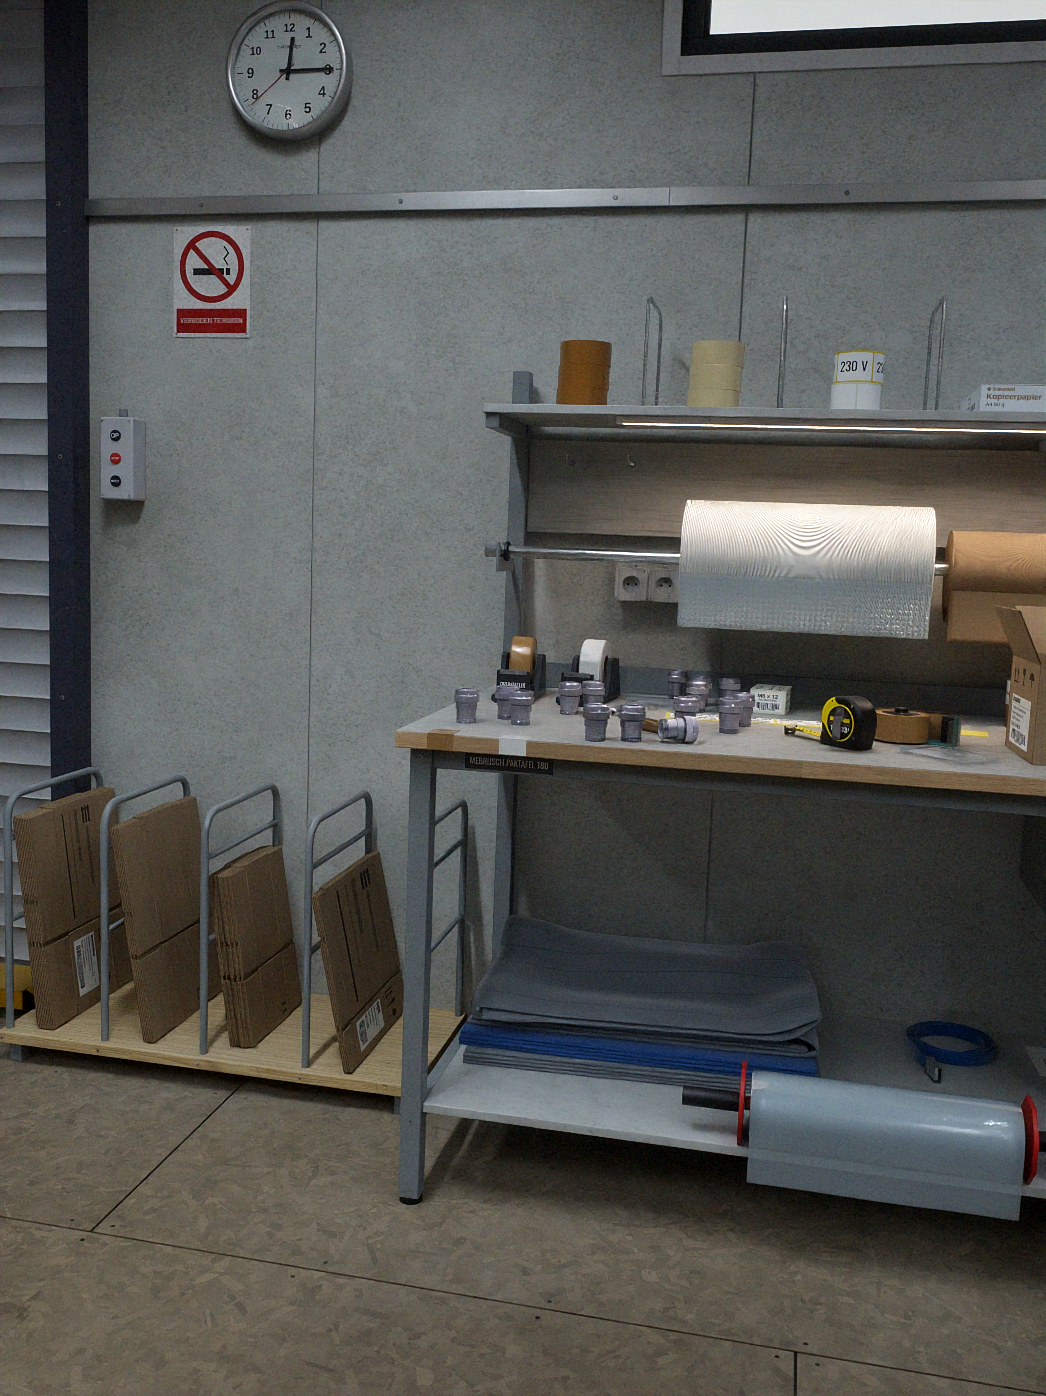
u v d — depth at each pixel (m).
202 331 3.015
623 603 2.876
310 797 3.098
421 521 2.956
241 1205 2.291
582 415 2.548
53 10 2.929
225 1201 2.303
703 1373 1.877
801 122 2.676
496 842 2.940
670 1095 2.369
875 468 2.688
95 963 3.031
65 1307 1.975
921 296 2.664
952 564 2.479
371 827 3.033
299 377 2.980
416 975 2.260
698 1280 2.113
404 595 2.986
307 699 3.070
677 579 2.788
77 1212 2.247
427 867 2.233
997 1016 2.801
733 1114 2.300
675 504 2.787
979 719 2.632
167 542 3.102
